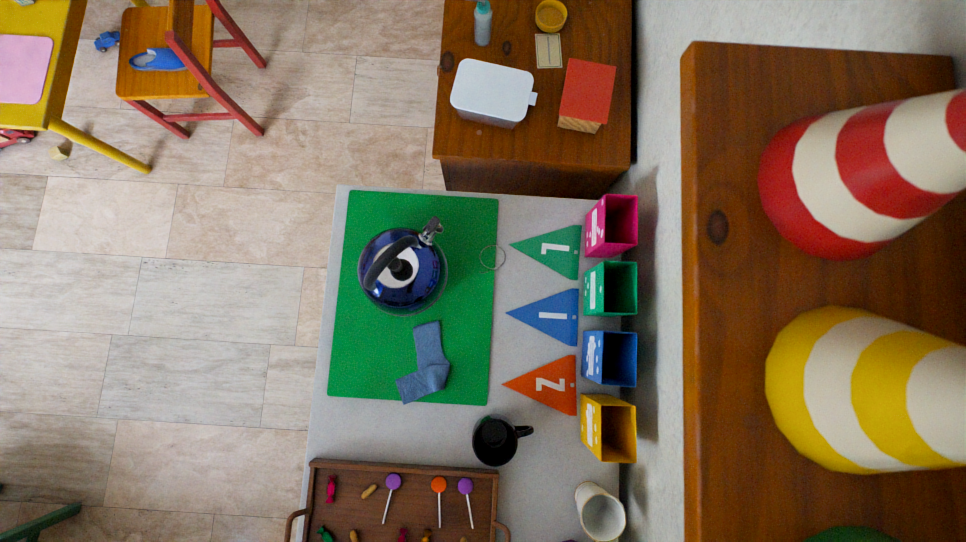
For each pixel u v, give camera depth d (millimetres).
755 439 304
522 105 1009
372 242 978
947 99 237
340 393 1018
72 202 1827
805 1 525
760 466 301
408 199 1090
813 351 287
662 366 861
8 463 1670
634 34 1161
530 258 1072
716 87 344
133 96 1537
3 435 1685
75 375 1721
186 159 1858
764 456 302
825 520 296
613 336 1026
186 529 1638
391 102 1903
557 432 1011
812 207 301
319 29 1954
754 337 314
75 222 1814
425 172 1856
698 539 295
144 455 1677
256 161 1859
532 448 1005
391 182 1848
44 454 1675
